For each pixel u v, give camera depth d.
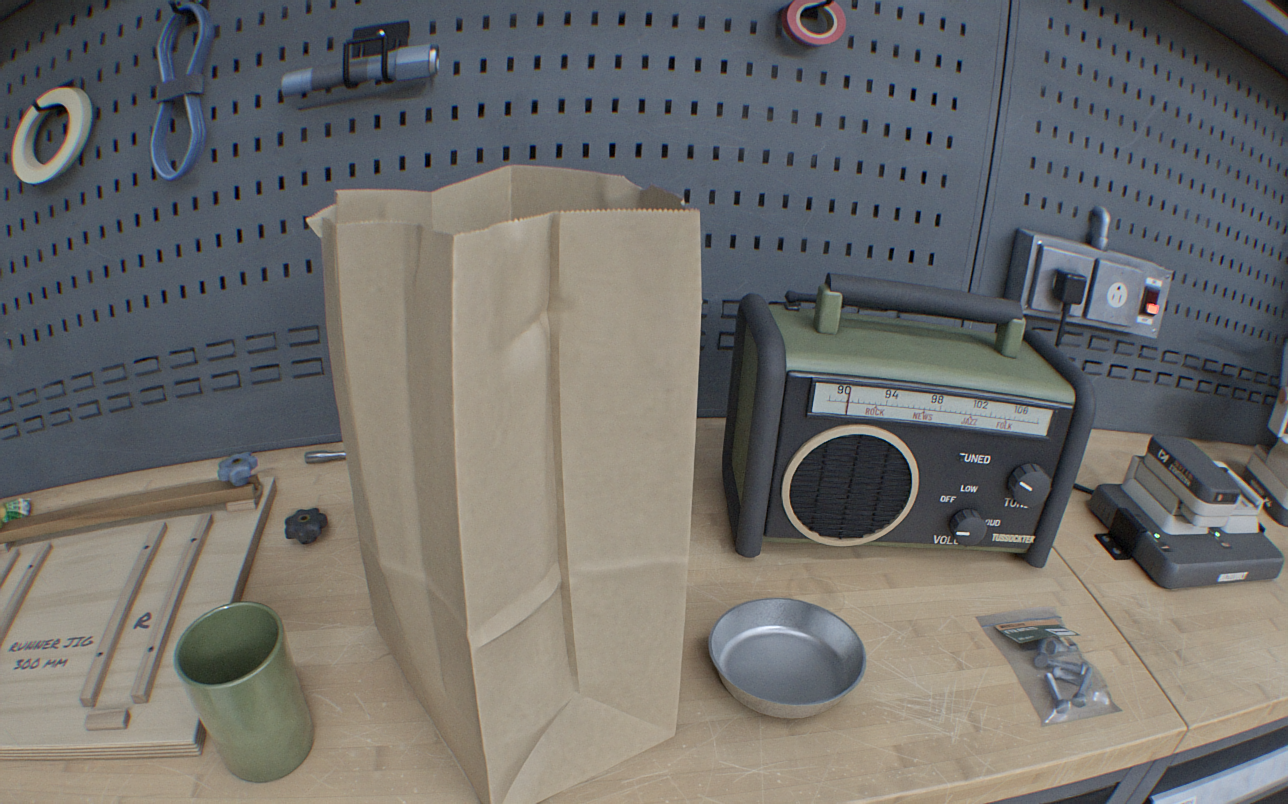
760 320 0.598
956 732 0.548
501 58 0.585
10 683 0.459
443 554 0.370
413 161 0.636
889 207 0.762
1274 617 0.695
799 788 0.503
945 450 0.626
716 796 0.494
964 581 0.692
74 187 0.511
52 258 0.552
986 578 0.698
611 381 0.364
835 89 0.663
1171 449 0.724
